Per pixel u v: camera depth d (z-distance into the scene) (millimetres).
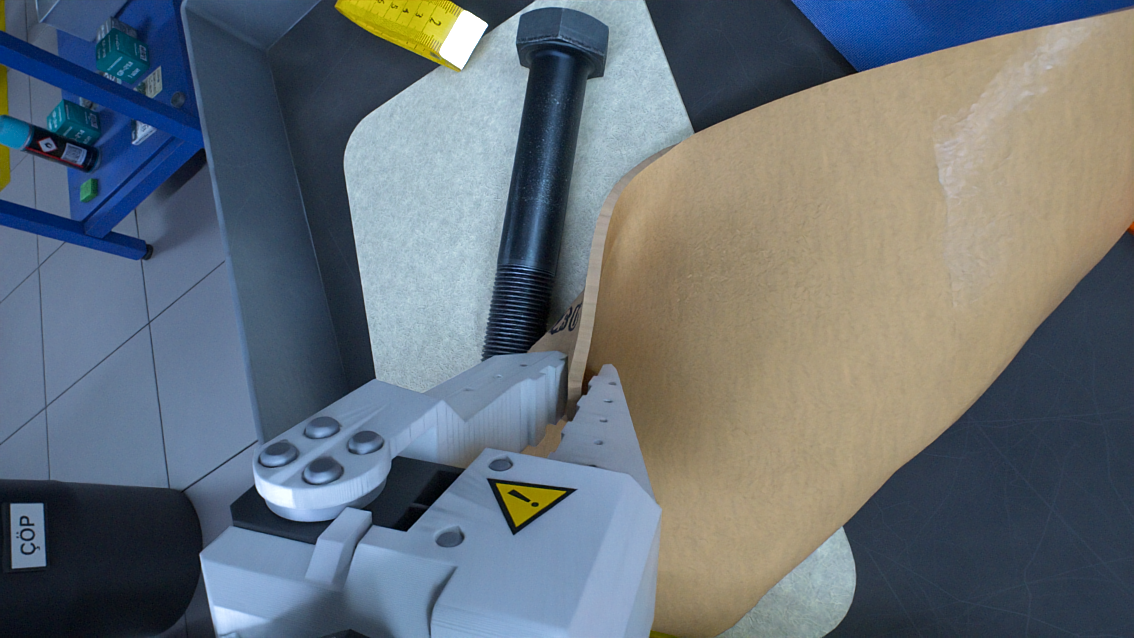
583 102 272
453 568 108
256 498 128
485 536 114
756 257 174
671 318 193
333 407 142
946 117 148
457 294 282
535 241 244
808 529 171
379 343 296
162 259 1869
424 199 302
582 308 189
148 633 1509
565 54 251
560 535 115
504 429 175
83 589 1341
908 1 219
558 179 248
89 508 1405
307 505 120
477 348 271
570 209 264
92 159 1767
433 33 288
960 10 211
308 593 111
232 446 1580
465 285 281
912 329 156
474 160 293
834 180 160
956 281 154
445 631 101
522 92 288
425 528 116
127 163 1719
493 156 288
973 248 152
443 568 109
